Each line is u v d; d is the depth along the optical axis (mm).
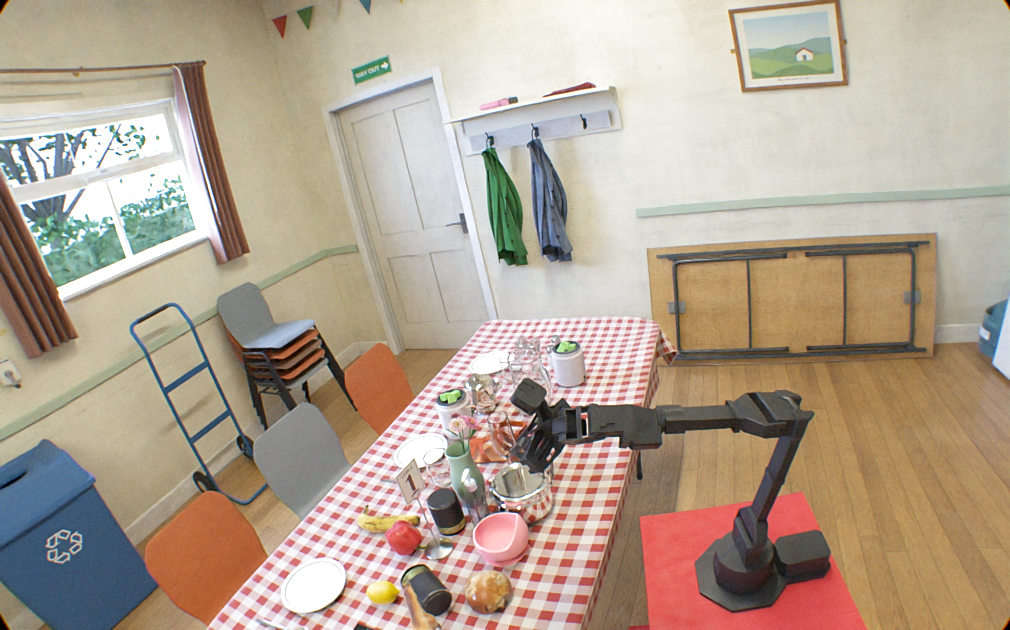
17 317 1670
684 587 903
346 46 3035
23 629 1621
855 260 2380
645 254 2923
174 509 2445
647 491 2031
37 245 1712
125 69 2113
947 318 2294
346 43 3025
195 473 2473
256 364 2749
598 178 2835
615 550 1768
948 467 1571
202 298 2802
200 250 2790
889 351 2342
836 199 2325
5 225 1658
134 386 2319
